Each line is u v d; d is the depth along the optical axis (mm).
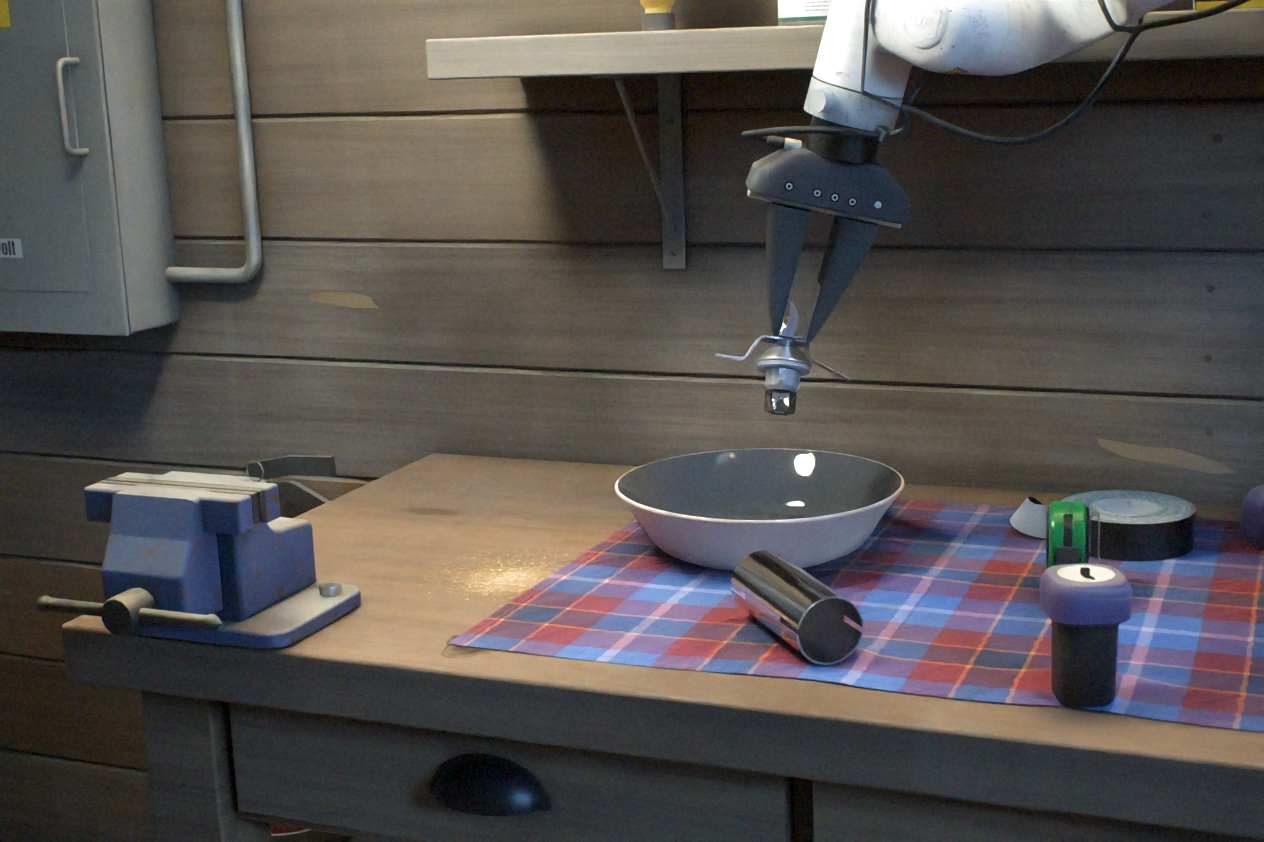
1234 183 1557
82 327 1956
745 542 1402
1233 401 1601
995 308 1663
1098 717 1117
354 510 1693
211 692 1329
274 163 1934
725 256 1756
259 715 1388
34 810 2296
